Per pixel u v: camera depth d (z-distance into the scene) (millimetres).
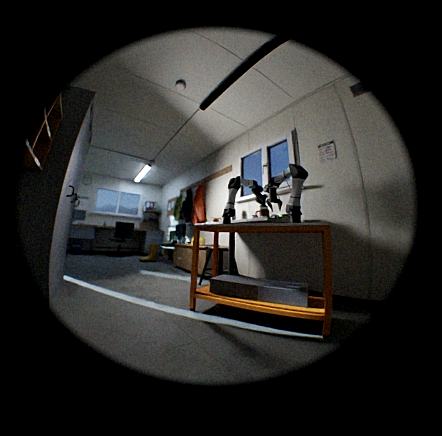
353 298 1148
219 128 2479
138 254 4607
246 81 1645
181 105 2028
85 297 1180
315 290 1404
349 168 1349
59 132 1054
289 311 861
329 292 792
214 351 680
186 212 3420
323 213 1479
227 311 1150
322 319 775
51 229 968
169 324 919
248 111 2100
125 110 2095
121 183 4750
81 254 3626
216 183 2946
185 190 3914
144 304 1192
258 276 1928
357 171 1295
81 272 1964
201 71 1542
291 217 1095
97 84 1627
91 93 1203
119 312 1010
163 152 3250
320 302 942
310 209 1583
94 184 4346
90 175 4317
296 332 838
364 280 1125
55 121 1006
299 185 1089
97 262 2811
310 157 1657
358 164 1292
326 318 766
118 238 3891
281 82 1620
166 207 4790
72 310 914
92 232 3676
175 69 1516
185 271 2576
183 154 3312
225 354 659
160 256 4424
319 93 1635
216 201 2856
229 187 1439
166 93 1832
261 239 1987
